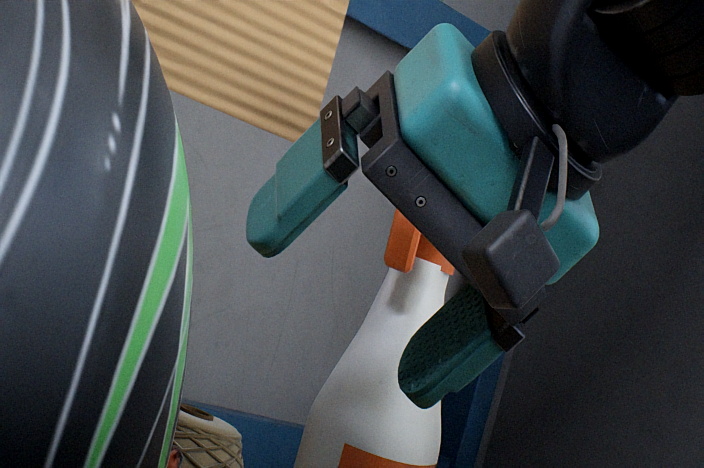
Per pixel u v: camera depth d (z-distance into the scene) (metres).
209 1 0.811
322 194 0.692
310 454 0.800
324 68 0.882
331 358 1.315
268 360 1.259
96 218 0.385
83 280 0.377
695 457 1.375
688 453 1.380
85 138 0.388
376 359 0.807
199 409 1.047
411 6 1.285
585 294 1.479
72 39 0.400
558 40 0.660
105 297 0.384
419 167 0.679
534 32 0.668
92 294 0.380
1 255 0.358
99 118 0.396
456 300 0.751
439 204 0.686
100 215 0.386
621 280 1.459
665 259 1.437
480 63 0.686
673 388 1.403
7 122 0.369
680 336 1.410
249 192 1.215
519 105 0.667
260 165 1.220
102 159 0.392
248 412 1.251
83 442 0.378
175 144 0.445
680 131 1.457
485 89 0.677
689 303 1.412
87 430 0.378
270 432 1.207
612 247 1.473
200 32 0.810
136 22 0.451
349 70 1.278
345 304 1.318
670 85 0.675
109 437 0.388
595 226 0.693
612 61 0.670
